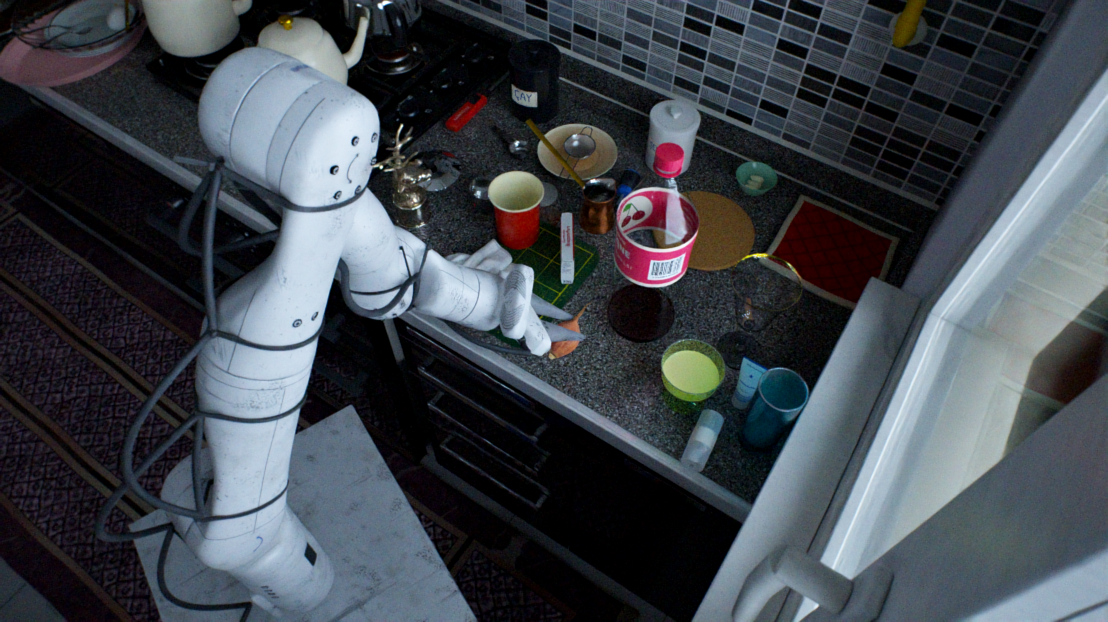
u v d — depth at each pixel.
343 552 0.990
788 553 0.401
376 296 0.769
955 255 0.983
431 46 1.513
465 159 1.378
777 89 1.272
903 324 1.057
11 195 2.514
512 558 1.830
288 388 0.607
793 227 1.281
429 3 1.588
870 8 1.084
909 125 1.179
